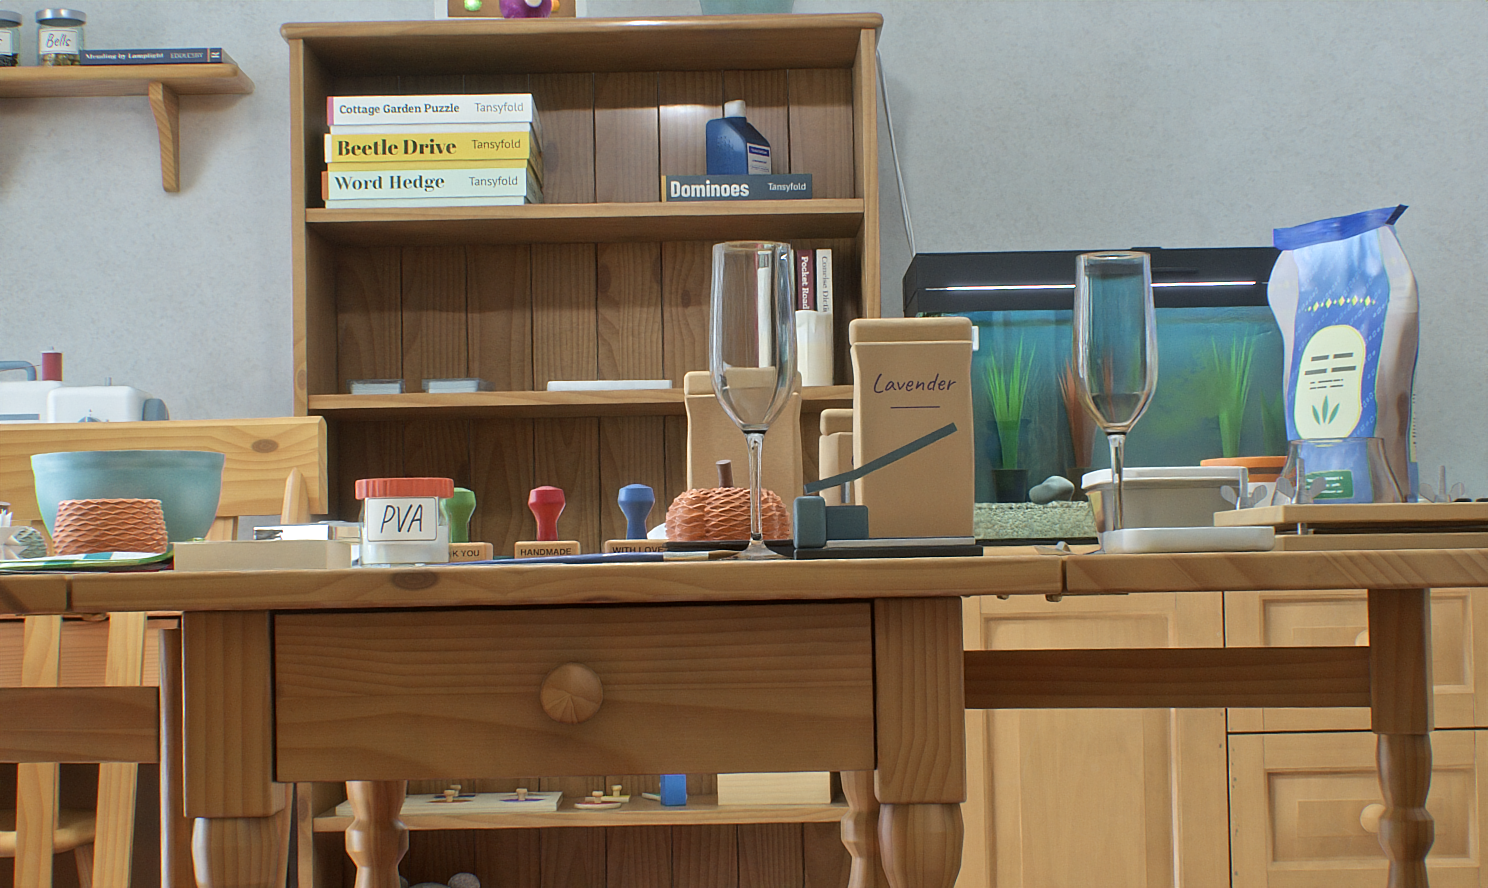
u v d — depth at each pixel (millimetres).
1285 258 2333
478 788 4034
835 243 4076
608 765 1781
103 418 3733
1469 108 4124
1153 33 4126
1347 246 2287
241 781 1775
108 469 2358
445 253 4071
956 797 1778
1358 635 3650
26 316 4094
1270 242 4113
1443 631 3681
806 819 3755
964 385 2125
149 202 4103
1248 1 4130
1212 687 2355
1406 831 2286
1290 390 2309
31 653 2636
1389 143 4121
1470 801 3672
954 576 1737
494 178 3796
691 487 2217
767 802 3825
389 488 1944
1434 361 4106
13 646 3527
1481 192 4119
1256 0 4130
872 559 1739
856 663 1785
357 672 1782
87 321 4094
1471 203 4118
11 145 4106
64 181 4104
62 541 2278
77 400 3734
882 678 1781
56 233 4100
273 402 4091
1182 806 3664
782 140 4082
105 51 3967
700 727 1782
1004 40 4124
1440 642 3679
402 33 3788
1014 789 3666
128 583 1733
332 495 3990
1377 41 4128
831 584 1736
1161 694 2369
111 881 2575
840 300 4072
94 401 3734
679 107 4084
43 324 4094
